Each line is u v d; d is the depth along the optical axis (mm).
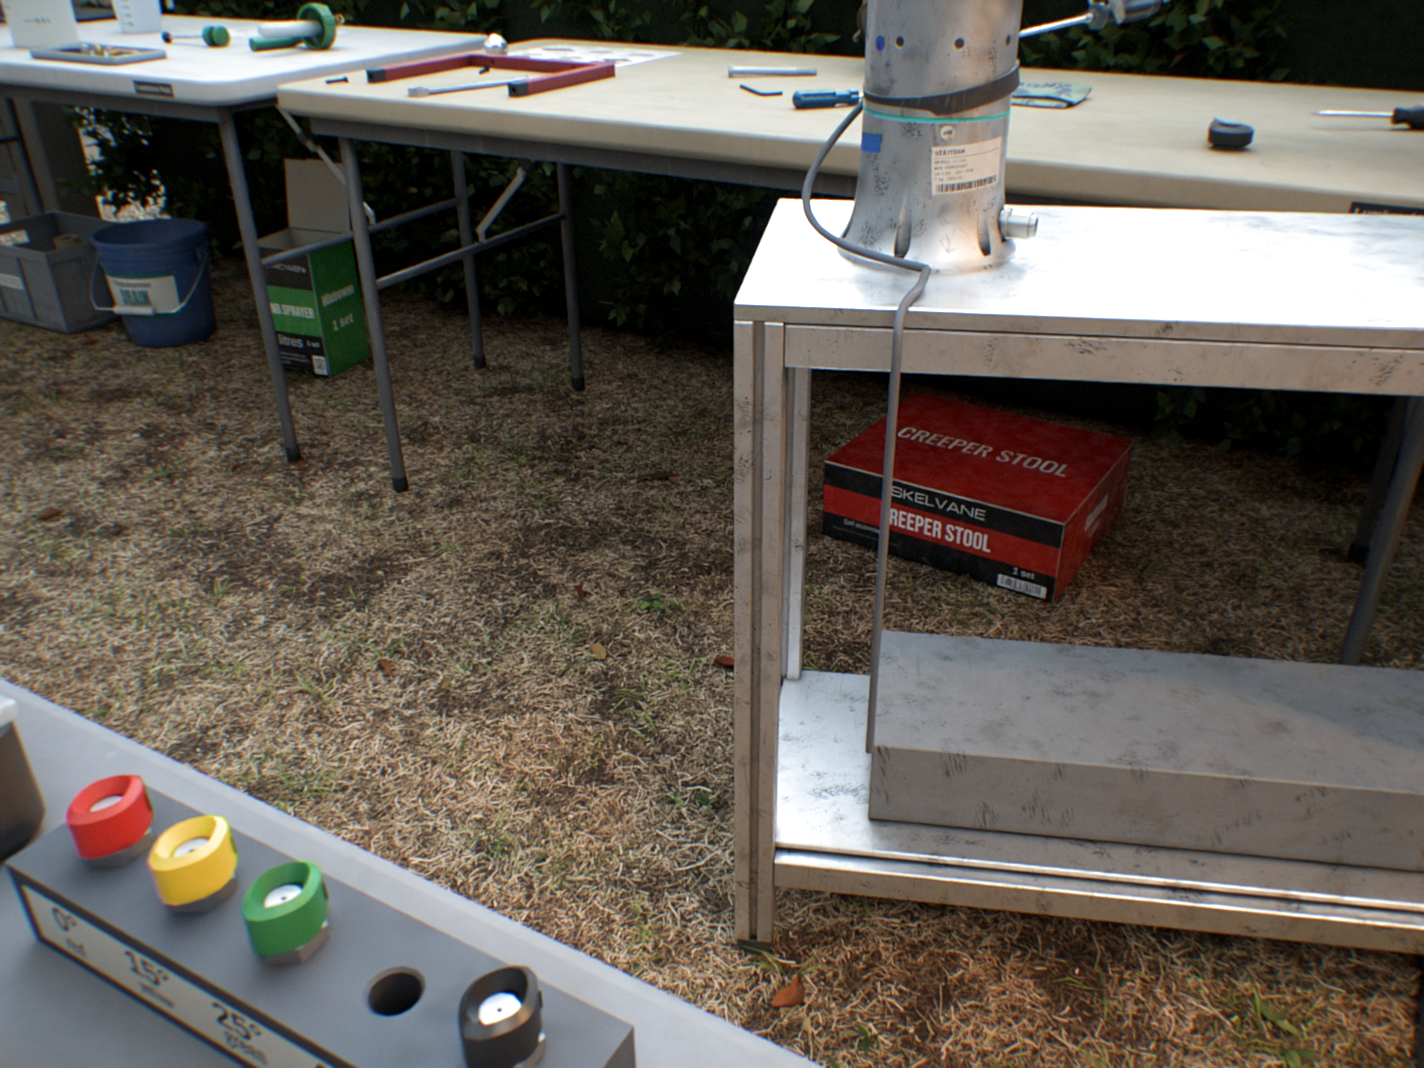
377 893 352
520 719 1656
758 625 1085
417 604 1918
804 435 1313
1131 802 1193
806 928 1322
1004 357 923
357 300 2837
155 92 2032
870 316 921
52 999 320
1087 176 1331
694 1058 302
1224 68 2086
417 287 3316
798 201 1220
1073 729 1226
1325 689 1282
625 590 1956
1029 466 2009
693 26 2549
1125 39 2107
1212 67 2056
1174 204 1299
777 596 1060
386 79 1933
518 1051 259
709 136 1544
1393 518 1386
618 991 320
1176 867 1191
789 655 1461
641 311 2826
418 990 292
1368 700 1265
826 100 1668
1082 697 1274
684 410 2611
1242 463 2357
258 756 1590
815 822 1253
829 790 1296
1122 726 1230
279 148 3211
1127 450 2070
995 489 1934
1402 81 1965
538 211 2970
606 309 2999
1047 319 901
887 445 937
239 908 308
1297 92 1763
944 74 931
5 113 3554
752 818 1201
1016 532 1884
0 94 2303
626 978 325
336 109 1844
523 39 2775
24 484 2317
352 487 2295
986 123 958
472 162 2954
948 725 1233
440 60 2022
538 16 2728
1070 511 1865
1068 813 1212
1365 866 1190
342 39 2472
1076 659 1336
